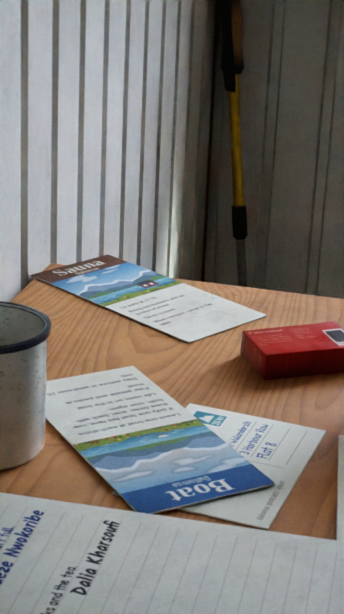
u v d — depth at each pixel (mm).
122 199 1497
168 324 1080
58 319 1083
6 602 660
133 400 933
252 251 2021
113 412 912
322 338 1012
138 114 1510
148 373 986
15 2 1060
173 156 1732
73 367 990
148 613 657
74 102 1256
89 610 657
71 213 1292
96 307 1114
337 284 2007
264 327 1088
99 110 1346
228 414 920
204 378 982
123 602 665
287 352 980
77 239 1341
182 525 741
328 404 948
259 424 907
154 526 738
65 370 984
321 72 1899
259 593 679
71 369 986
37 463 840
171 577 689
